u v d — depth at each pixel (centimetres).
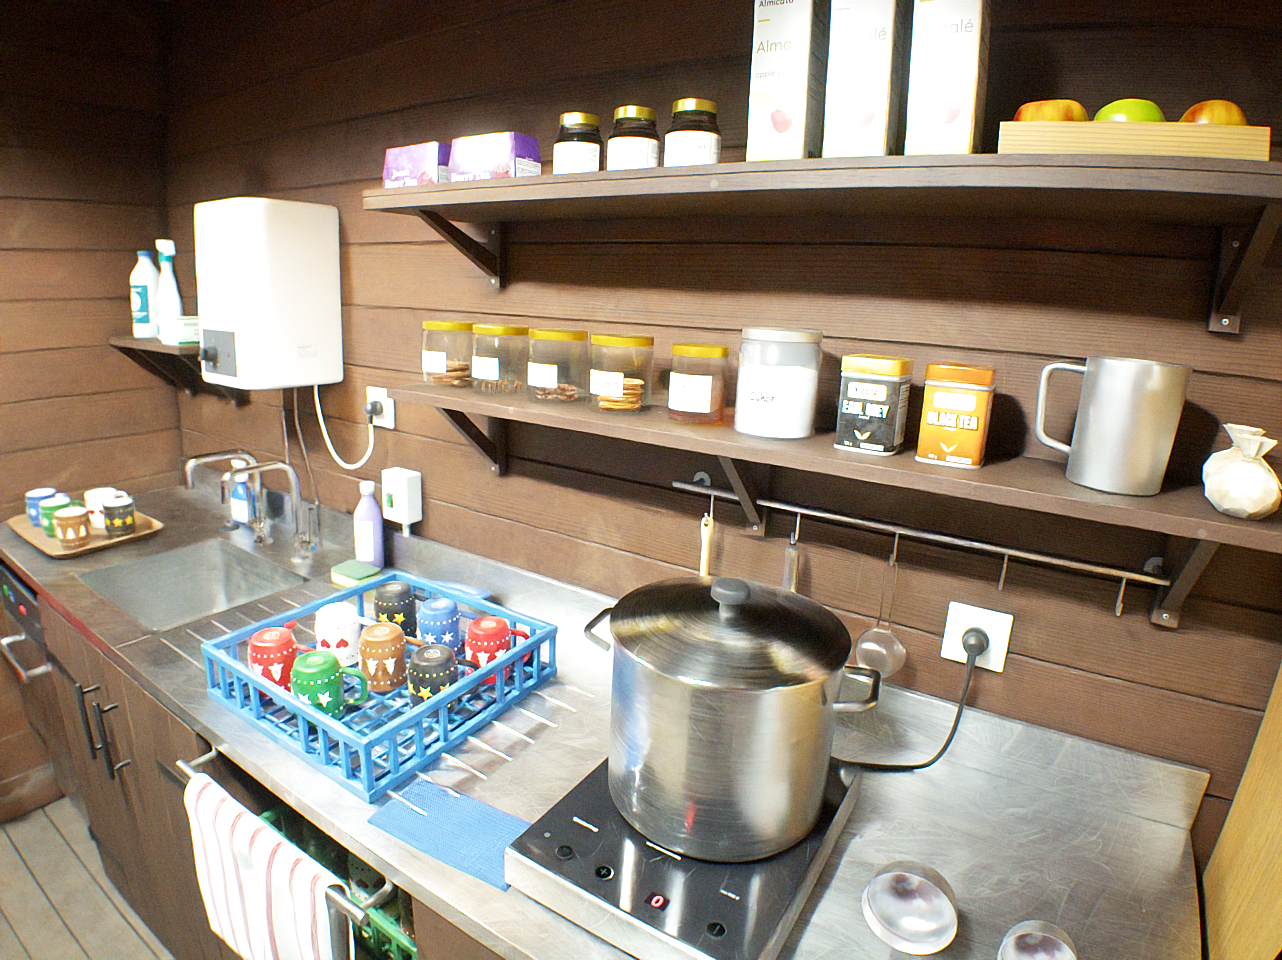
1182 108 72.8
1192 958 61.9
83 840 176.7
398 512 151.9
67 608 129.4
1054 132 62.6
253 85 166.2
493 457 135.9
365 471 163.5
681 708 68.4
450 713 104.7
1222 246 71.6
